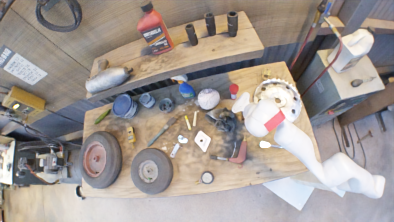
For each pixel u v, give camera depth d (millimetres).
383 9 476
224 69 1095
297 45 915
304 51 976
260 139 756
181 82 751
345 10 535
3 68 407
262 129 368
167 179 720
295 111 739
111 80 458
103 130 973
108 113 1009
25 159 1066
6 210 2118
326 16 517
